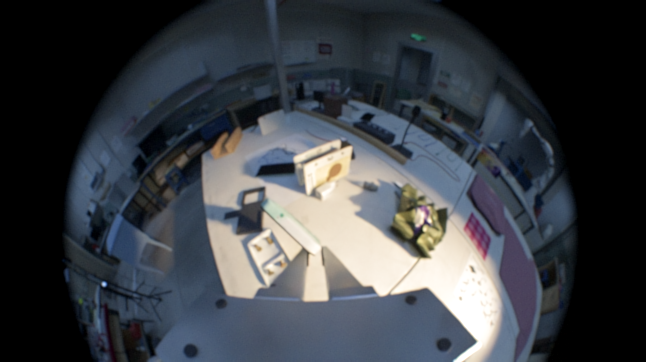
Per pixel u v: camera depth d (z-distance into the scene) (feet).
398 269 1.066
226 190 1.582
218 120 4.452
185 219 4.661
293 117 2.578
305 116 2.559
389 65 5.059
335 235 1.230
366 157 1.723
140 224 4.654
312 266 1.119
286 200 1.427
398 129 2.248
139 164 2.892
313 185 1.333
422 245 0.999
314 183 1.320
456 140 5.497
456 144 5.672
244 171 1.724
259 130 2.379
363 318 0.170
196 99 3.679
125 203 2.850
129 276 3.311
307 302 0.204
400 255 1.118
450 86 3.199
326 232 1.246
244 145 2.114
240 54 2.935
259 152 1.920
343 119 2.052
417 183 1.500
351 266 1.105
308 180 1.238
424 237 1.004
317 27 2.768
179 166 5.290
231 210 1.422
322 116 2.296
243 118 6.553
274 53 1.346
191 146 5.162
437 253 1.095
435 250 1.110
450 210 1.309
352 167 1.625
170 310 2.923
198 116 4.553
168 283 3.377
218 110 4.195
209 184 1.693
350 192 1.440
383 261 1.106
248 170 1.724
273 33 0.869
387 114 2.711
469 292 0.874
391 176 1.548
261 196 1.478
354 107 2.837
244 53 2.997
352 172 1.582
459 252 1.073
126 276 3.280
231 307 0.177
